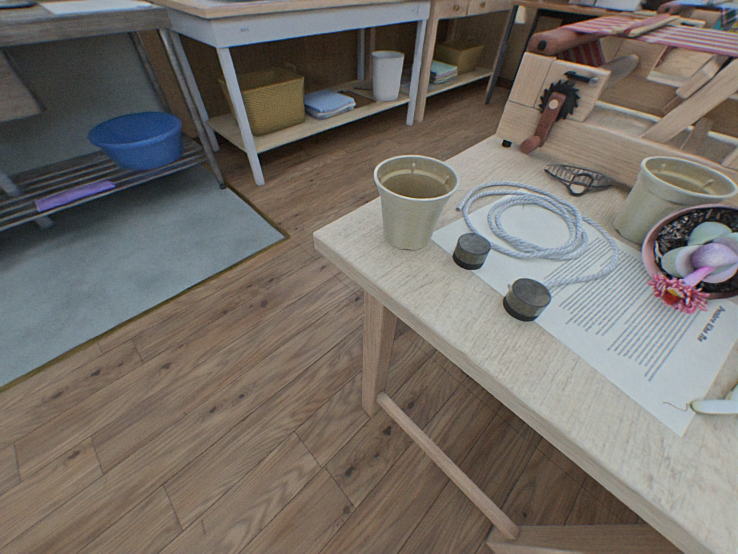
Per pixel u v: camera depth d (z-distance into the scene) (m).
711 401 0.235
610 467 0.214
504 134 0.548
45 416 0.881
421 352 1.058
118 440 0.845
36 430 0.855
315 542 0.713
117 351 1.028
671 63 0.905
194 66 1.744
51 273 1.256
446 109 2.672
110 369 0.984
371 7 1.594
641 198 0.353
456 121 2.491
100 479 0.782
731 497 0.202
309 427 0.884
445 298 0.313
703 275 0.286
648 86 0.647
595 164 0.471
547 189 0.464
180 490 0.772
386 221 0.342
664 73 0.975
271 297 1.203
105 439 0.846
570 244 0.369
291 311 1.160
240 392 0.947
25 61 1.304
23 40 0.931
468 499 0.777
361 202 1.664
